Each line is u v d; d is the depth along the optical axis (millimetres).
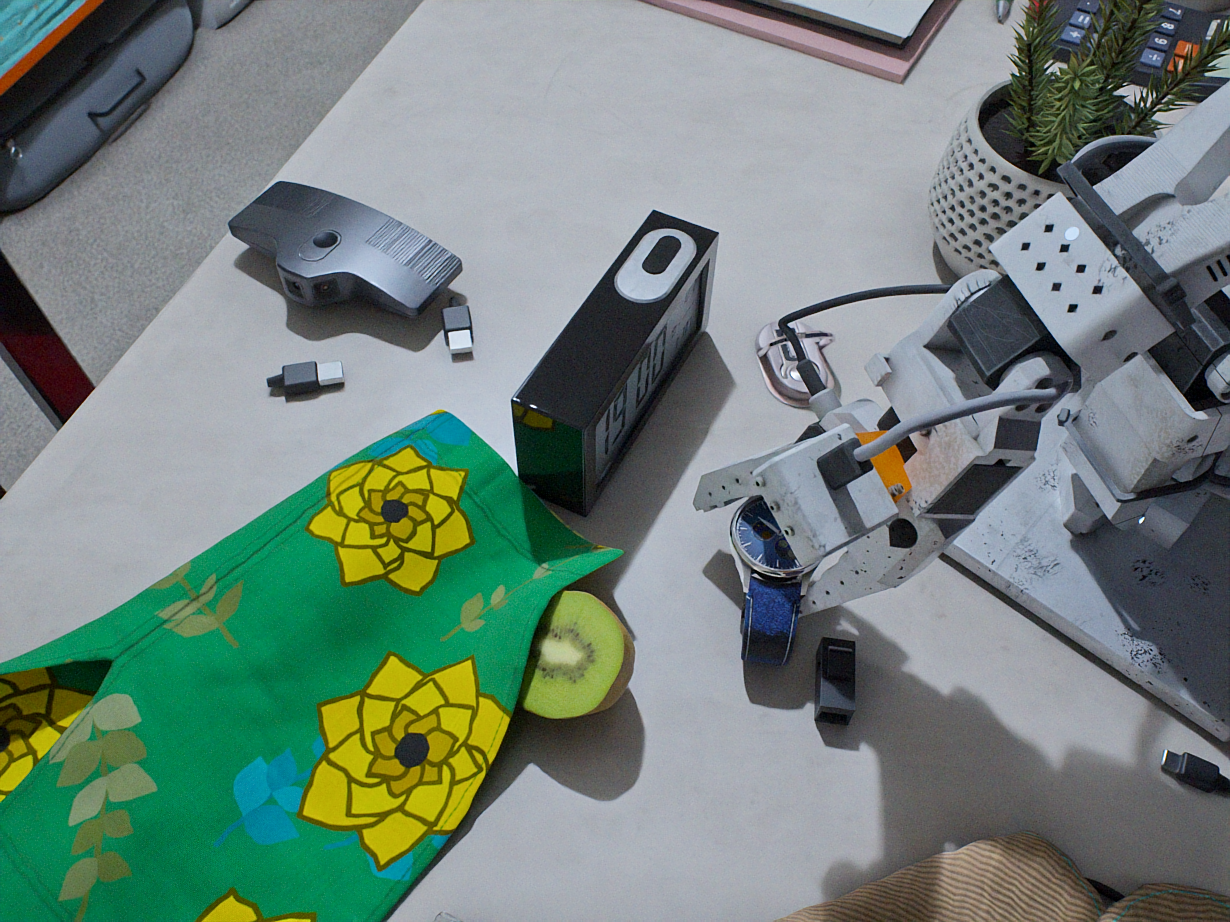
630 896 411
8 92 1810
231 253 620
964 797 437
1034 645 479
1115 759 448
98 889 398
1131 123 587
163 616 458
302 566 471
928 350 389
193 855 410
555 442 474
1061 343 339
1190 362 401
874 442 318
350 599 466
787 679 467
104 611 480
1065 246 348
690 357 579
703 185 666
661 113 709
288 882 409
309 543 479
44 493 517
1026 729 455
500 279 612
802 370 428
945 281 618
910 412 387
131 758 422
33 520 508
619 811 431
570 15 777
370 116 700
